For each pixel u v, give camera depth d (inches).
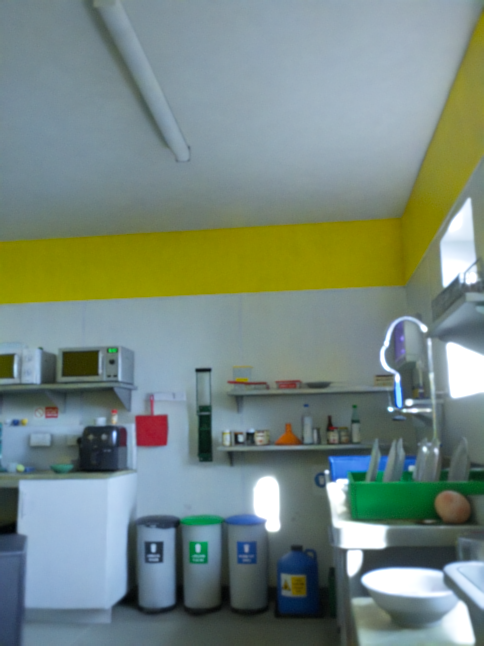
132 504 169.05
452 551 84.44
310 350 174.52
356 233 178.96
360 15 90.98
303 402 172.21
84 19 90.70
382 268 176.19
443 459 126.85
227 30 93.80
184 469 173.13
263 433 163.96
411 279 163.24
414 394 161.64
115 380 164.83
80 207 165.44
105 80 106.41
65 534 149.93
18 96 110.90
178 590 167.36
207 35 94.89
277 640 133.07
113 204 163.73
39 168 140.87
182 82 107.46
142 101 113.35
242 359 176.46
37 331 185.98
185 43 96.73
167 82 107.37
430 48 99.18
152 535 157.92
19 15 89.58
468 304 64.80
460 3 88.81
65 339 184.40
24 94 110.28
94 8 88.41
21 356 169.32
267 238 182.11
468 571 25.36
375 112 118.85
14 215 170.48
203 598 154.23
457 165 108.76
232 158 137.62
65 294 187.10
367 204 167.23
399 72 105.69
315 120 121.48
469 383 118.90
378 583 31.54
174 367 178.65
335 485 108.34
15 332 186.82
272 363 175.24
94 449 159.97
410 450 166.35
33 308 187.45
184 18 90.90
